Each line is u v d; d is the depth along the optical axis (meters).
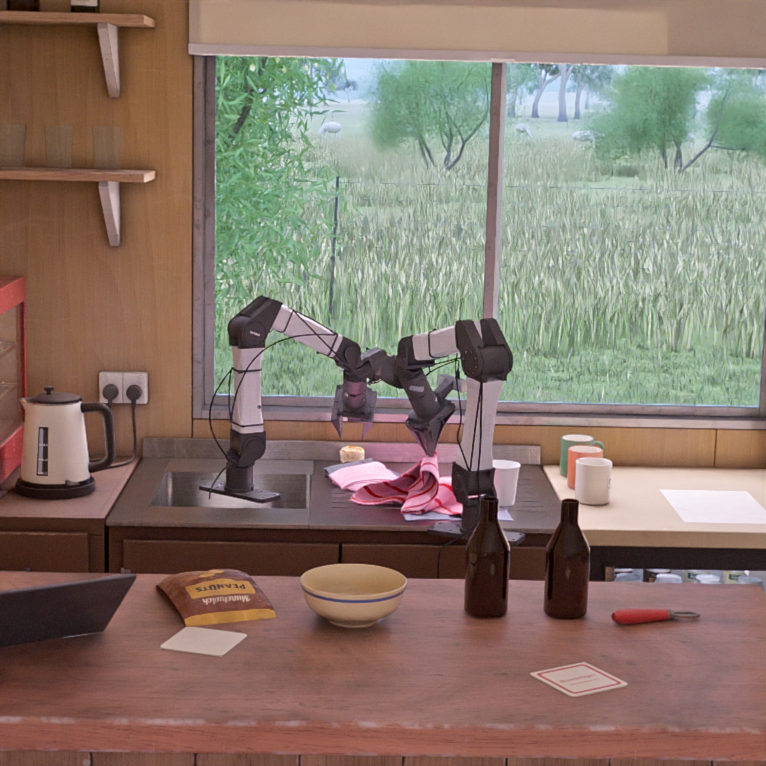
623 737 1.906
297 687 2.005
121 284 3.878
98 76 3.788
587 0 3.762
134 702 1.942
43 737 1.890
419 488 3.512
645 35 3.779
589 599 2.396
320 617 2.281
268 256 7.869
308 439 3.957
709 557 3.438
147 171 3.753
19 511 3.398
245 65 7.739
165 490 3.788
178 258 3.869
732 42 3.787
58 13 3.544
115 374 3.883
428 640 2.194
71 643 2.147
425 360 3.406
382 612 2.218
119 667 2.060
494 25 3.767
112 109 3.803
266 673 2.052
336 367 10.814
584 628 2.261
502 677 2.058
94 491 3.588
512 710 1.946
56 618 2.087
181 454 3.941
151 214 3.849
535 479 3.810
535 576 3.385
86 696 1.957
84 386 3.921
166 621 2.247
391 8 3.755
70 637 2.170
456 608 2.337
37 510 3.410
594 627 2.267
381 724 1.898
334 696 1.978
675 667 2.111
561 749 1.907
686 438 3.978
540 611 2.333
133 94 3.797
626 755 1.910
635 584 2.478
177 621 2.248
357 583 2.335
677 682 2.056
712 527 3.407
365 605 2.198
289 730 1.895
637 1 3.765
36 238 3.853
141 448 3.952
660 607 2.366
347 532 3.379
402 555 3.370
